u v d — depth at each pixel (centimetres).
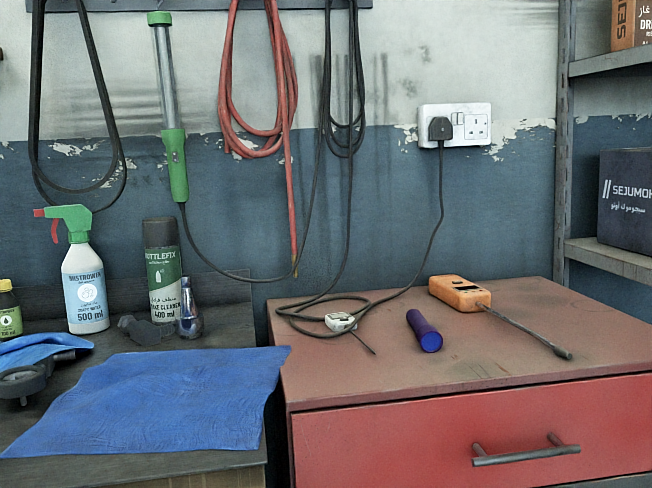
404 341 94.0
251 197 119.4
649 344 87.9
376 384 78.2
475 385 78.4
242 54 114.4
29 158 104.8
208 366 83.2
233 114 110.2
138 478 58.8
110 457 62.9
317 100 118.2
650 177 108.1
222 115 108.7
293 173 119.9
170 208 117.2
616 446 83.5
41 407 75.9
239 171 118.1
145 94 112.8
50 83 109.8
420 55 120.0
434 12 119.0
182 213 110.5
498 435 80.1
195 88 114.1
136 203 115.9
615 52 105.9
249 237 120.7
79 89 110.8
